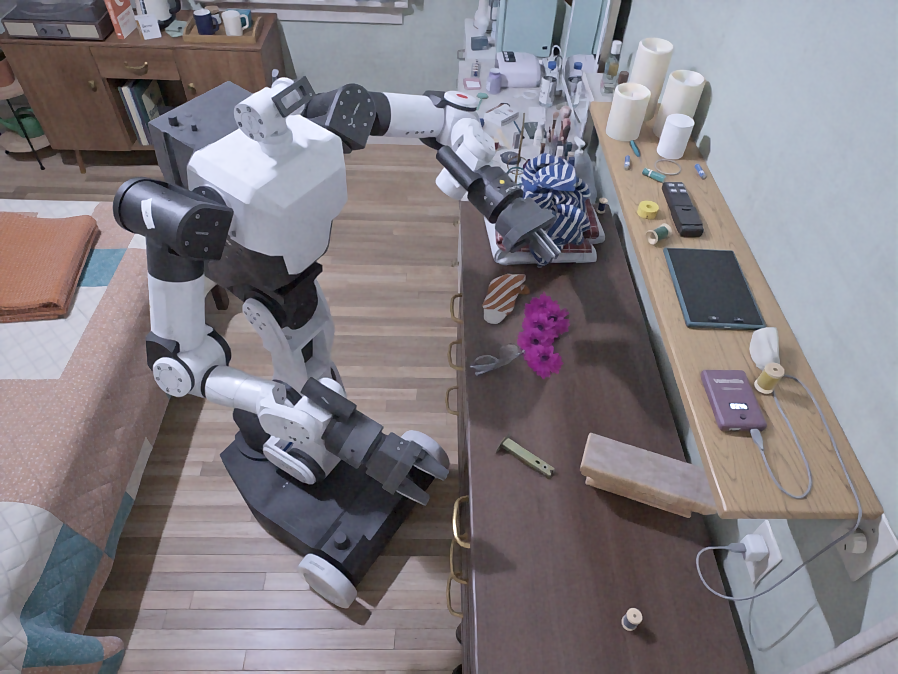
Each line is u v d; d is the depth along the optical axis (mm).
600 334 1569
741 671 1056
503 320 1589
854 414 846
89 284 2003
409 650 1849
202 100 1159
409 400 2462
